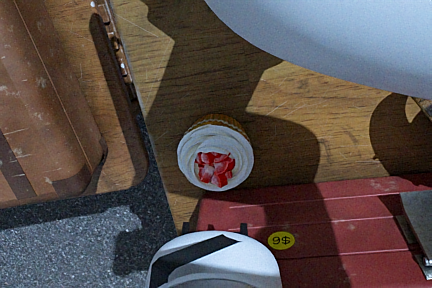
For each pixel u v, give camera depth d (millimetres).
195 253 213
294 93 379
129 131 746
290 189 413
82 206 1400
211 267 214
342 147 403
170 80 379
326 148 405
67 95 642
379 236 341
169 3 347
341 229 354
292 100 383
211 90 382
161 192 1357
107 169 787
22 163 614
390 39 80
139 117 1232
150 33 360
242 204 401
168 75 377
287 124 394
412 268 308
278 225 368
